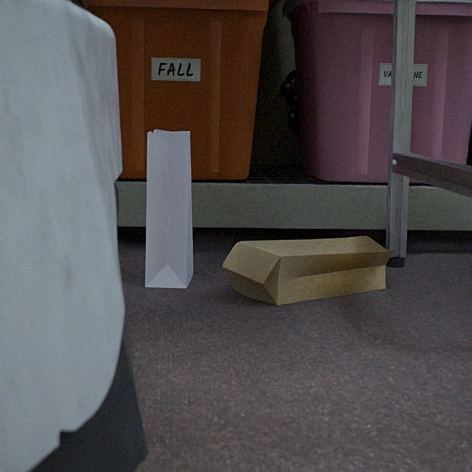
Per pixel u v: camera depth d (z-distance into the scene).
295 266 1.580
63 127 0.651
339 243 1.683
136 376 1.156
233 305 1.571
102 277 0.676
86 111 0.710
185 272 1.704
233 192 2.110
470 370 1.212
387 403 1.071
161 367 1.197
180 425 0.984
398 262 1.966
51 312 0.587
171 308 1.538
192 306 1.556
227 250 2.151
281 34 2.868
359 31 2.131
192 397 1.078
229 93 2.141
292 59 2.878
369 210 2.133
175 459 0.891
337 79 2.155
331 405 1.060
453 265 2.012
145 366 1.200
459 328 1.441
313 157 2.322
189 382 1.135
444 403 1.075
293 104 2.800
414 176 1.755
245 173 2.211
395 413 1.037
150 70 2.121
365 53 2.139
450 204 2.143
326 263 1.620
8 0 0.598
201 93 2.137
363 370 1.202
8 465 0.506
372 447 0.932
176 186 1.699
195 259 2.020
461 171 1.462
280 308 1.555
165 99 2.135
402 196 1.951
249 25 2.123
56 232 0.612
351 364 1.229
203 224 2.114
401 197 1.954
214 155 2.164
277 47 2.871
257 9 2.076
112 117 0.897
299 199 2.121
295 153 2.912
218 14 2.101
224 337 1.356
